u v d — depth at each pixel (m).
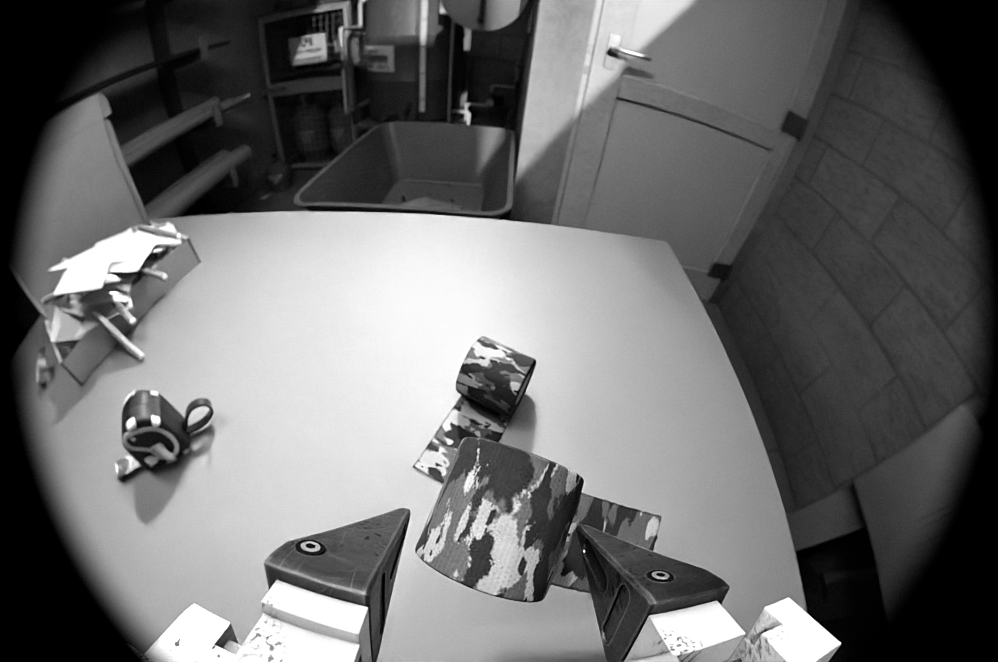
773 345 1.162
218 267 0.374
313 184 0.833
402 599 0.173
